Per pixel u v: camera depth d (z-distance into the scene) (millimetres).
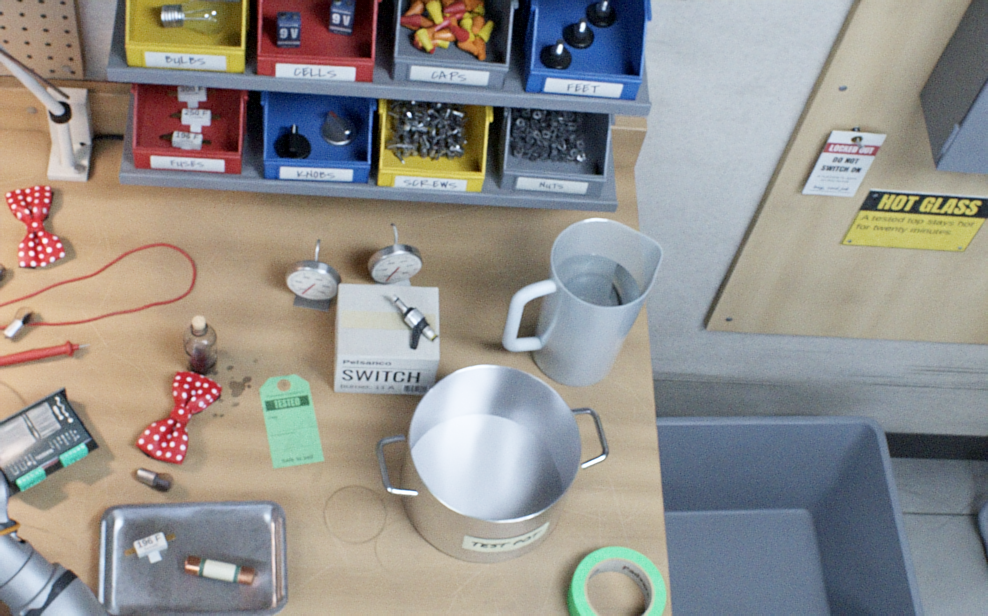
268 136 1886
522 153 1923
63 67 1930
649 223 2307
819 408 2828
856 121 2082
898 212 2262
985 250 2361
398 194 1876
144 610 1712
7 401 1821
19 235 1940
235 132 1882
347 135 1880
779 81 2036
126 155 1849
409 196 1880
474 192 1884
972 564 2911
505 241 2040
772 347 2633
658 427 2629
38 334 1872
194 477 1806
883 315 2517
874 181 2200
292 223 2007
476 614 1770
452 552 1788
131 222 1973
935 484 2989
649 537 1850
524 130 1933
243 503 1775
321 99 1926
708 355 2650
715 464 2749
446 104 1930
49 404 1792
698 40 1963
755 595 2811
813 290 2445
